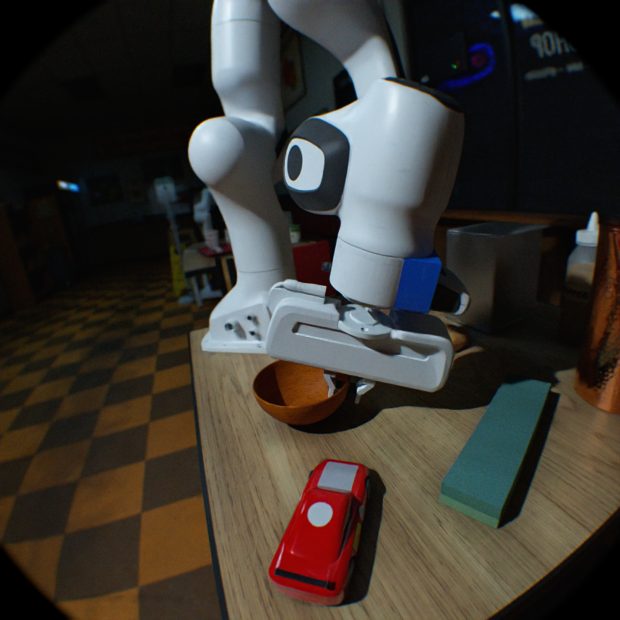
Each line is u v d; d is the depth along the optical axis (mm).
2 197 4831
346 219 289
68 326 3558
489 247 507
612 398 327
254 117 539
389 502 285
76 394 2070
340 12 310
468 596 200
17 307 4709
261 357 582
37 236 5304
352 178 268
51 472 1393
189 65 5065
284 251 585
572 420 337
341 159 269
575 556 204
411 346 336
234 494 314
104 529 1098
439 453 329
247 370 545
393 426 377
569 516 237
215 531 277
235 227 554
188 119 7620
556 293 1709
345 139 266
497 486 253
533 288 570
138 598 858
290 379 452
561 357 455
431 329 328
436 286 283
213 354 619
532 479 279
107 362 2495
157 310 3659
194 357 617
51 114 5707
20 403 2026
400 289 283
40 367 2561
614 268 298
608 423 320
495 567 215
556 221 1429
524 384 372
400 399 422
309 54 3598
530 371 436
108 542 1046
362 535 259
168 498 1222
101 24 3164
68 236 6249
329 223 4073
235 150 446
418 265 270
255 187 504
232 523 283
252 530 275
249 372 538
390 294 285
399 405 411
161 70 5048
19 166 5615
